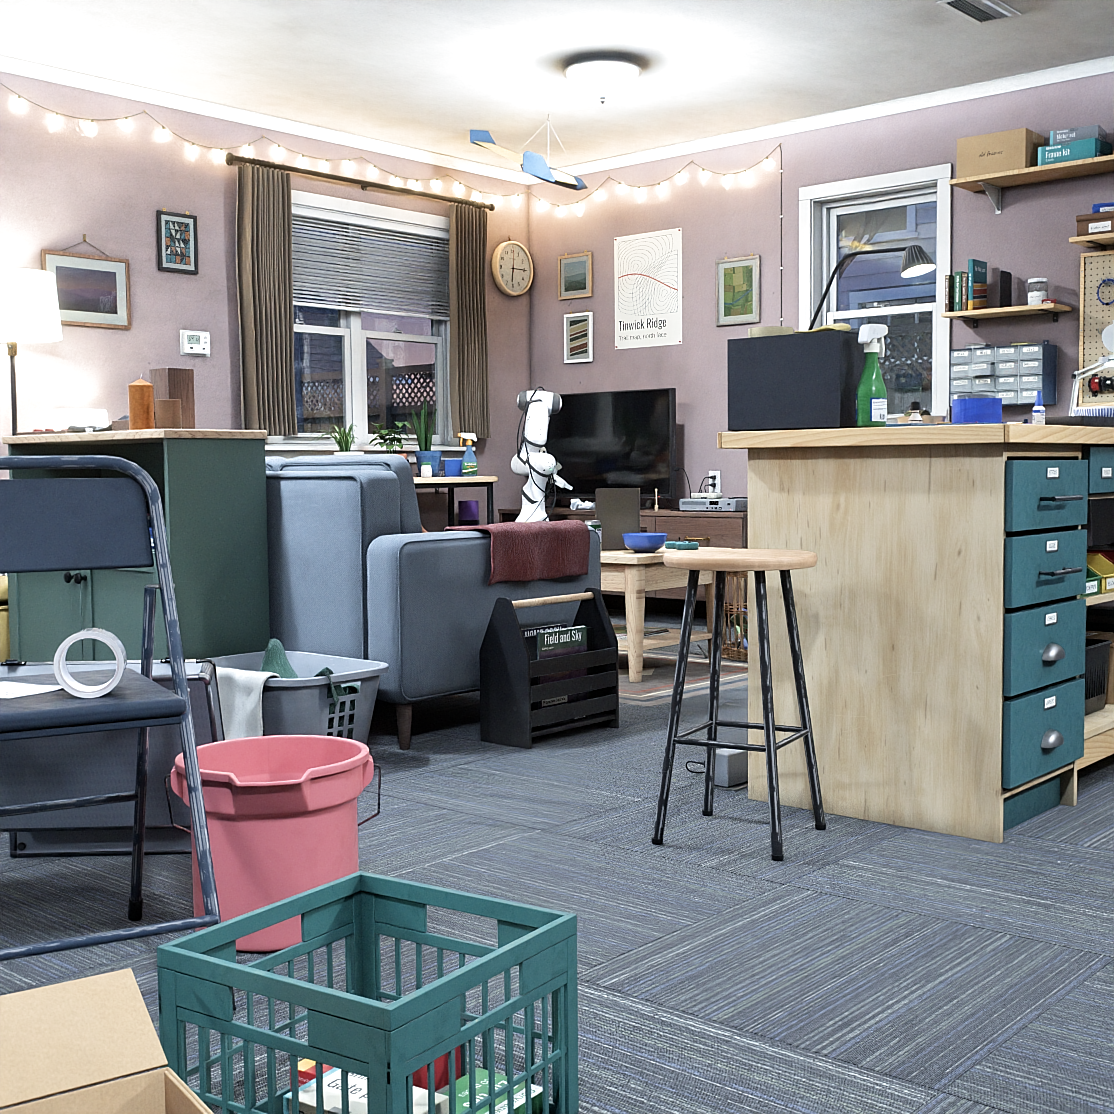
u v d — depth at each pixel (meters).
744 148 6.897
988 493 2.813
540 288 7.845
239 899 2.229
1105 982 2.077
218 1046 1.881
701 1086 1.744
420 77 5.857
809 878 2.616
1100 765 3.562
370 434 7.156
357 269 6.975
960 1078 1.759
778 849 2.731
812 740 2.941
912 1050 1.844
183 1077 1.486
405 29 5.215
